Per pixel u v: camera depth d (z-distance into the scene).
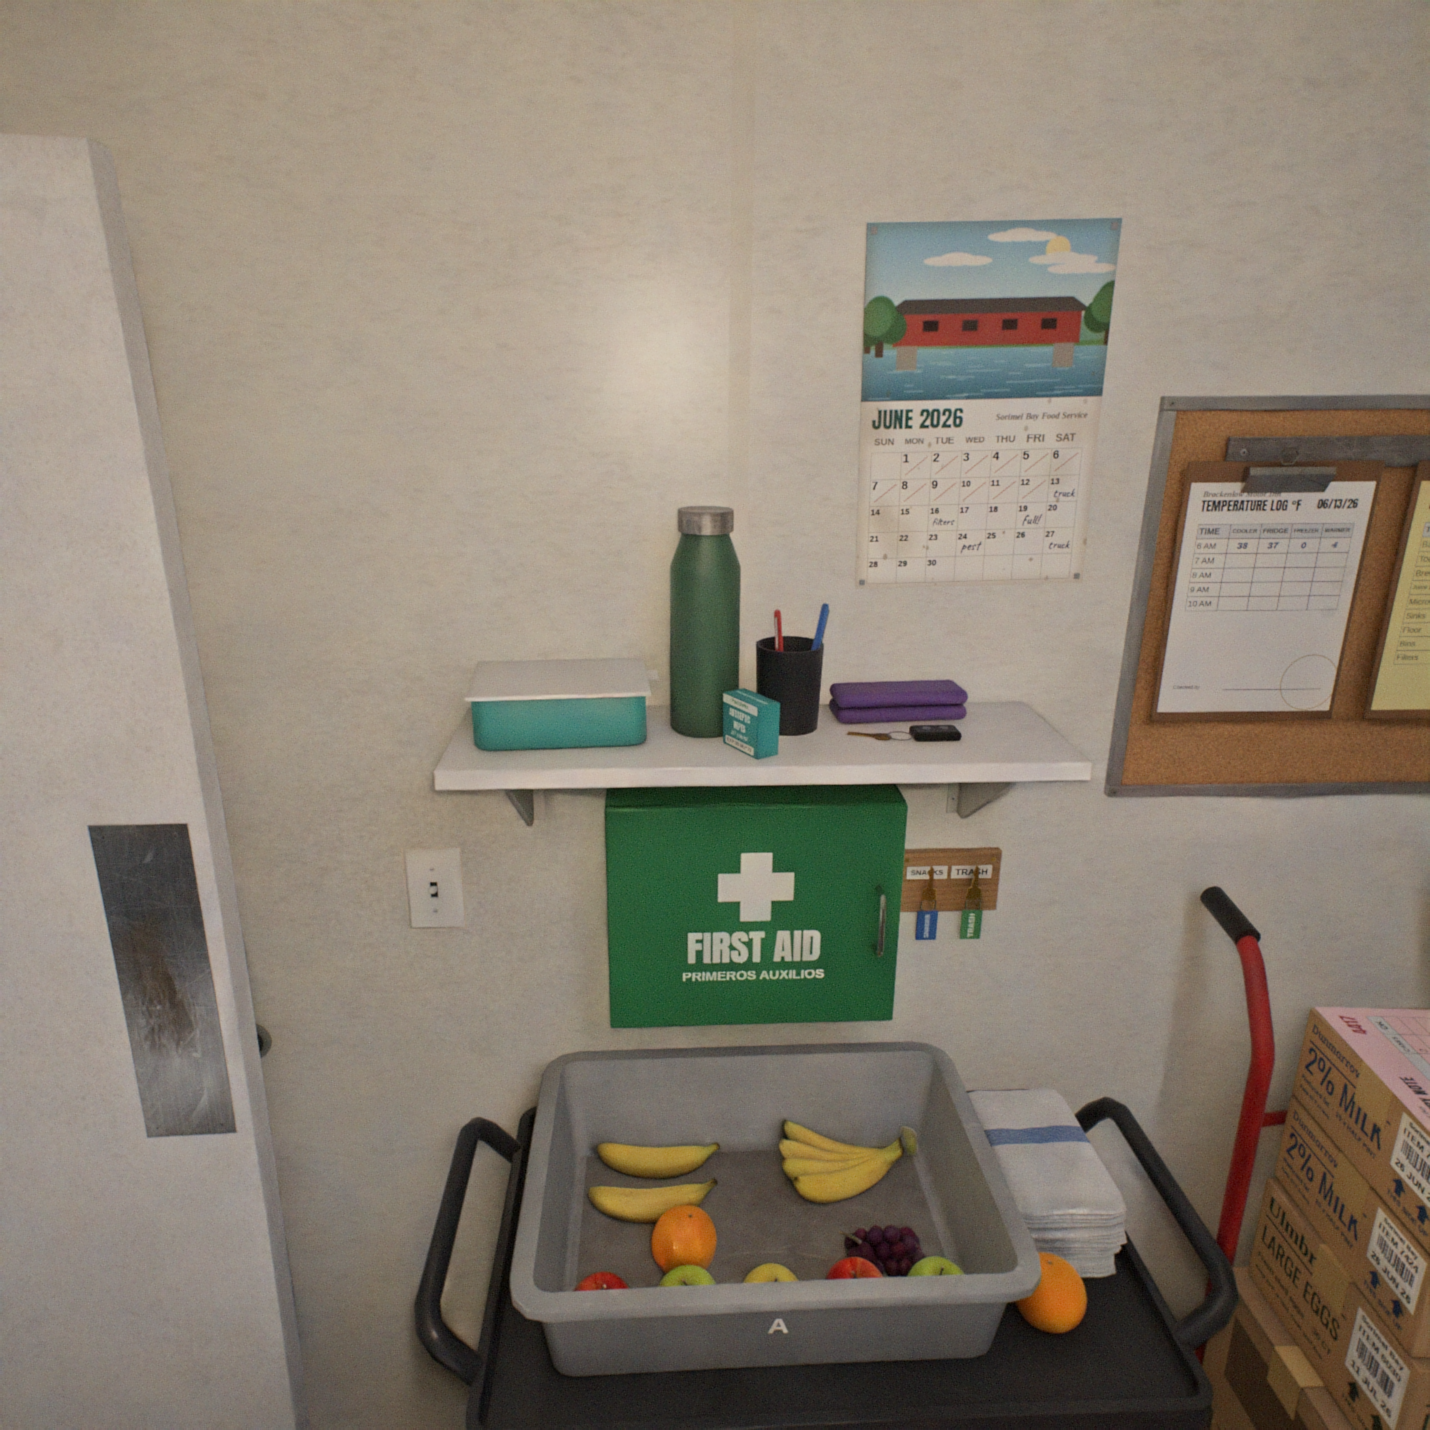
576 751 1.117
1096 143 1.109
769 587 1.239
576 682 1.140
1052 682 1.300
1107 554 1.252
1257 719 1.295
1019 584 1.257
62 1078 1.189
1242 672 1.273
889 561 1.233
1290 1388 1.201
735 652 1.147
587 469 1.182
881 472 1.199
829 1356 1.061
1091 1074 1.496
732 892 1.235
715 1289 1.002
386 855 1.319
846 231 1.120
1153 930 1.425
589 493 1.190
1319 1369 1.191
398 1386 1.599
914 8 1.059
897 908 1.256
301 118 1.057
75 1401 1.337
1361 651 1.303
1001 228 1.124
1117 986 1.451
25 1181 1.229
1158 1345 1.098
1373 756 1.350
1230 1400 1.326
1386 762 1.354
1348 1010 1.194
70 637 1.031
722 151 1.088
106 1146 1.221
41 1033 1.169
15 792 1.079
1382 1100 1.081
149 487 0.991
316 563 1.197
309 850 1.310
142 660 1.043
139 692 1.053
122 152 1.058
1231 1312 1.080
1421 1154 1.028
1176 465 1.214
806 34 1.060
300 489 1.170
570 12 1.042
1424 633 1.272
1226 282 1.161
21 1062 1.179
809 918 1.253
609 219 1.102
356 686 1.246
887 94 1.081
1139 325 1.170
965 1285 1.010
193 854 1.113
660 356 1.148
